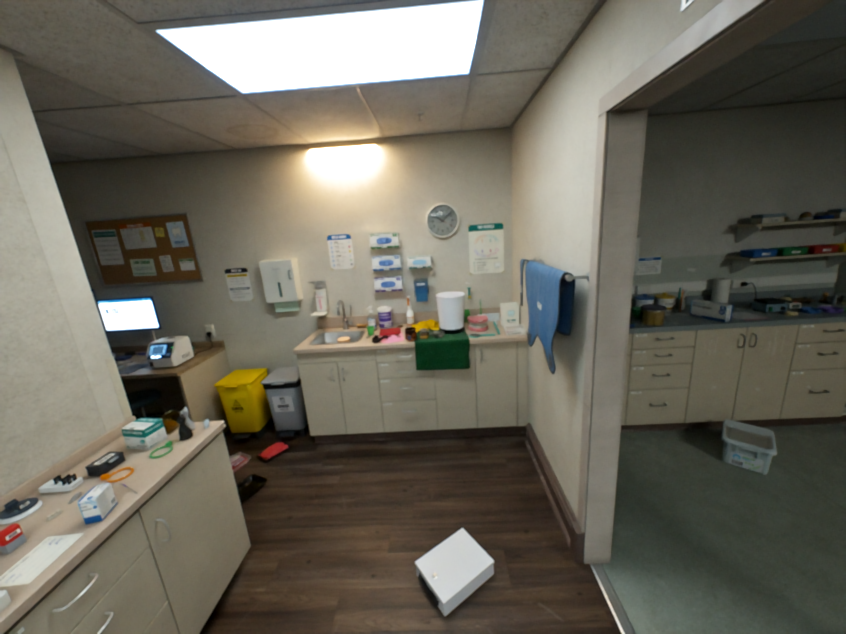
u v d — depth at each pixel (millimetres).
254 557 1839
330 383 2608
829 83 2189
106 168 2765
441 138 2648
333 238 2860
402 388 2566
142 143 2399
